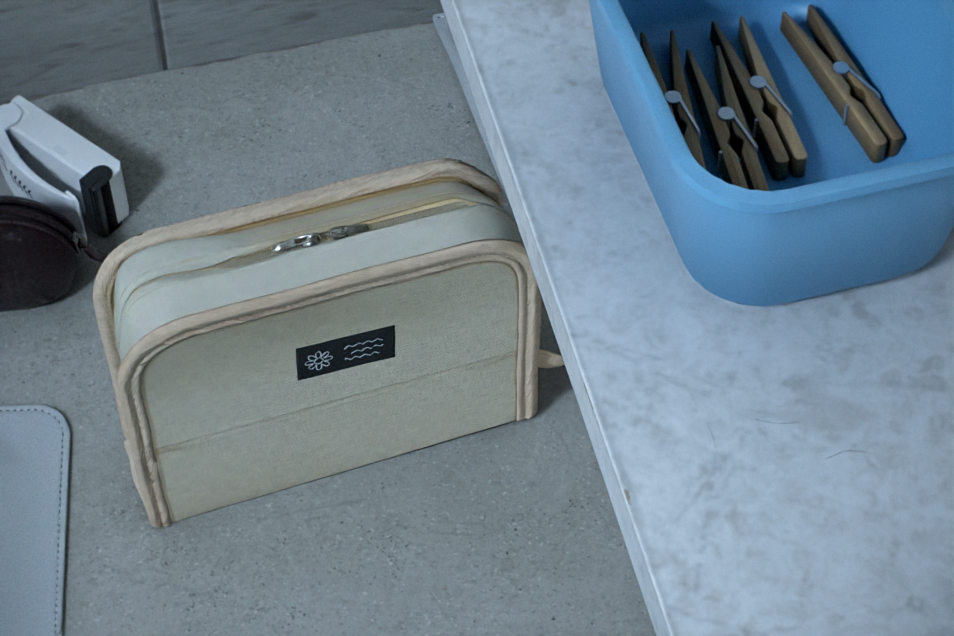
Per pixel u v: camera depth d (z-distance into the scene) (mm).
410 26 1415
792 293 725
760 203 670
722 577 670
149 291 1077
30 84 1458
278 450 1166
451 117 1365
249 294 1081
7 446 1209
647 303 736
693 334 728
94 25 1432
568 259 748
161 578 1162
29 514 1182
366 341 1119
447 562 1167
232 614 1148
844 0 796
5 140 1303
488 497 1192
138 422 1109
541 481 1198
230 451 1153
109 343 1144
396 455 1205
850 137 777
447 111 1368
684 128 770
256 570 1165
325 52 1401
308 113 1368
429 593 1155
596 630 1140
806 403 710
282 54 1400
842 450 699
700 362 721
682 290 740
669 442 702
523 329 1156
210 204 1323
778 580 669
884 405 709
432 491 1195
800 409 709
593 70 803
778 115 770
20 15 1409
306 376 1125
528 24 818
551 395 1234
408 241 1098
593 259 748
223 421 1132
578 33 815
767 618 661
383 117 1365
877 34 775
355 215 1107
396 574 1163
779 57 801
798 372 718
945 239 737
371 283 1086
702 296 738
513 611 1148
